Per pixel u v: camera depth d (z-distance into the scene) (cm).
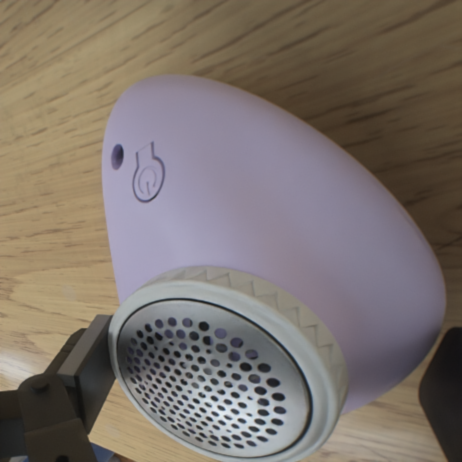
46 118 15.7
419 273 8.8
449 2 8.6
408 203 10.4
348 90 9.9
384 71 9.5
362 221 8.7
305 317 8.0
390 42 9.2
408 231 8.7
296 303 8.1
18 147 17.5
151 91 9.8
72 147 15.6
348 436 15.2
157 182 9.6
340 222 8.7
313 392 8.2
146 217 10.0
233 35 10.7
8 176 18.9
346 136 10.4
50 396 9.2
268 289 8.2
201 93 9.3
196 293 8.6
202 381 10.2
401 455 14.4
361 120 10.1
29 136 16.7
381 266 8.8
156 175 9.6
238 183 8.9
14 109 16.5
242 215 8.8
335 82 10.0
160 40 11.8
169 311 9.3
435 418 9.5
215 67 11.3
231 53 10.9
